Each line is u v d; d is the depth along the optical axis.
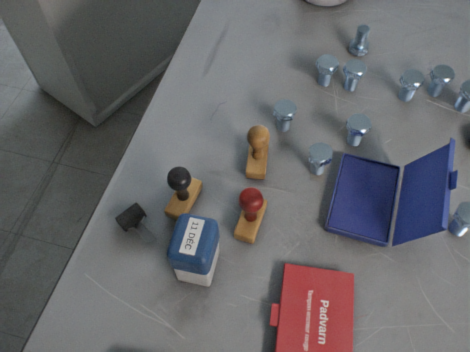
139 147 0.640
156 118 0.668
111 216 0.583
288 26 0.767
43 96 1.923
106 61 1.710
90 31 1.574
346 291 0.512
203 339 0.501
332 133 0.647
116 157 1.752
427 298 0.521
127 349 0.497
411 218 0.533
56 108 1.887
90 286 0.535
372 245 0.556
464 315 0.511
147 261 0.550
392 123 0.655
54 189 1.681
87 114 1.786
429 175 0.543
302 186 0.602
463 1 0.791
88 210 1.632
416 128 0.649
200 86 0.700
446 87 0.689
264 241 0.561
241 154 0.631
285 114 0.613
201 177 0.612
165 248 0.559
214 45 0.747
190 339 0.502
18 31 1.630
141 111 1.872
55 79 1.739
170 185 0.534
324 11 0.786
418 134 0.643
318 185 0.602
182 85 0.701
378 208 0.571
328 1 0.780
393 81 0.697
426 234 0.497
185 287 0.532
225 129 0.655
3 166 1.739
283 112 0.615
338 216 0.566
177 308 0.520
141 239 0.566
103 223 0.578
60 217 1.619
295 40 0.749
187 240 0.474
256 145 0.565
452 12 0.777
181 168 0.537
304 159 0.625
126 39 1.734
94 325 0.512
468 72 0.704
